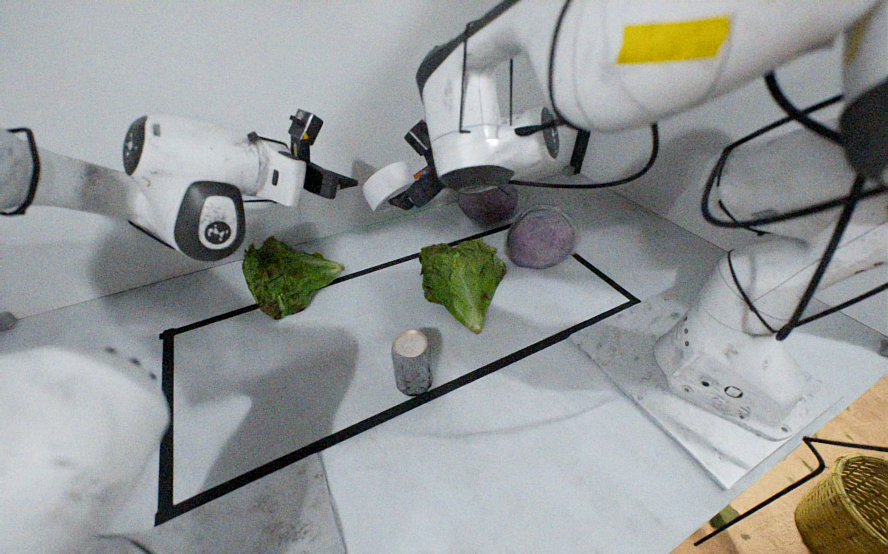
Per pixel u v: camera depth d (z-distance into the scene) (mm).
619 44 229
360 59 784
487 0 831
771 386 541
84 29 581
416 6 773
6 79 575
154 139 409
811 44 191
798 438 570
